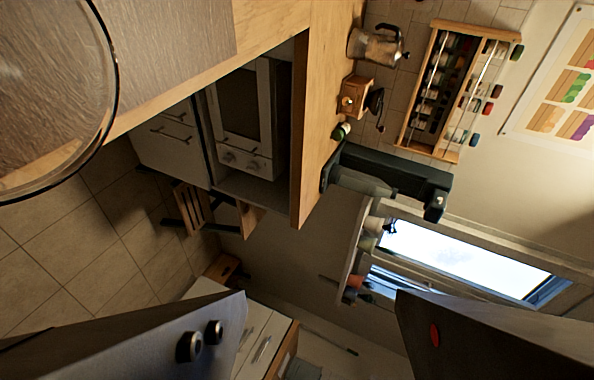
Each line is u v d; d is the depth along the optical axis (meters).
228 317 0.092
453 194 1.282
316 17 0.661
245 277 2.736
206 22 0.376
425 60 0.931
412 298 0.092
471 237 1.328
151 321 0.057
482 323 0.053
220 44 0.412
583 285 1.244
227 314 0.091
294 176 0.964
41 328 1.288
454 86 1.007
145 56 0.316
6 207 1.021
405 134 1.190
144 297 1.840
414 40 0.971
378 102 1.043
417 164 1.206
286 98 0.980
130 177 1.445
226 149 1.111
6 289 1.108
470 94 1.003
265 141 1.002
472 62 0.883
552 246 1.241
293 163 0.929
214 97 0.973
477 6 0.852
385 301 1.939
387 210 1.435
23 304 1.183
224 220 2.239
